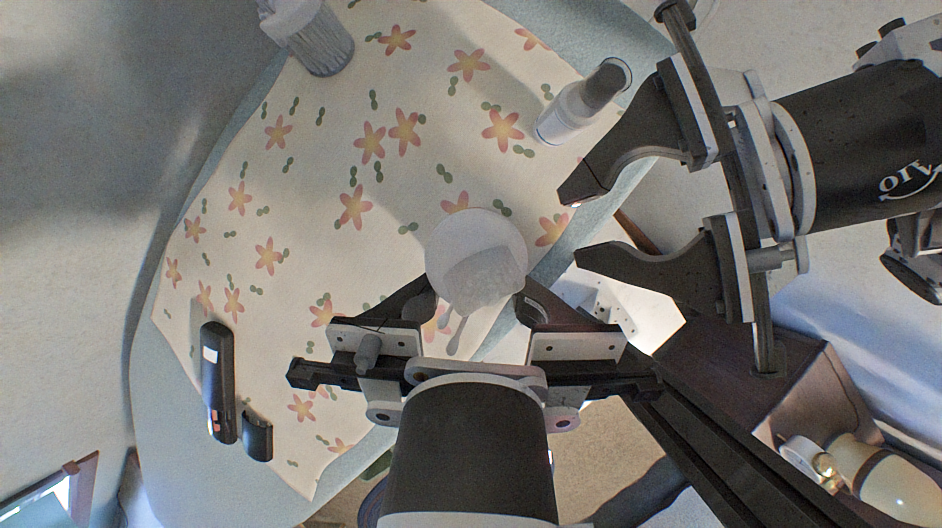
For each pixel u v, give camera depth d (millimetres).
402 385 123
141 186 272
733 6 212
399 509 64
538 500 65
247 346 281
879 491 315
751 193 97
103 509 569
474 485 64
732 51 255
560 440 1172
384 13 225
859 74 51
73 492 378
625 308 625
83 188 209
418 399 96
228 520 333
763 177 75
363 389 118
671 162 541
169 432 324
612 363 119
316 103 242
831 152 56
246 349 282
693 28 91
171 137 270
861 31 137
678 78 85
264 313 273
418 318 173
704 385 705
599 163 124
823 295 401
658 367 293
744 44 236
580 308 608
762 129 72
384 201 246
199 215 269
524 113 225
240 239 267
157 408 321
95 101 175
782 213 71
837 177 57
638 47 206
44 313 229
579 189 134
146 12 164
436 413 86
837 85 55
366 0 225
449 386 93
